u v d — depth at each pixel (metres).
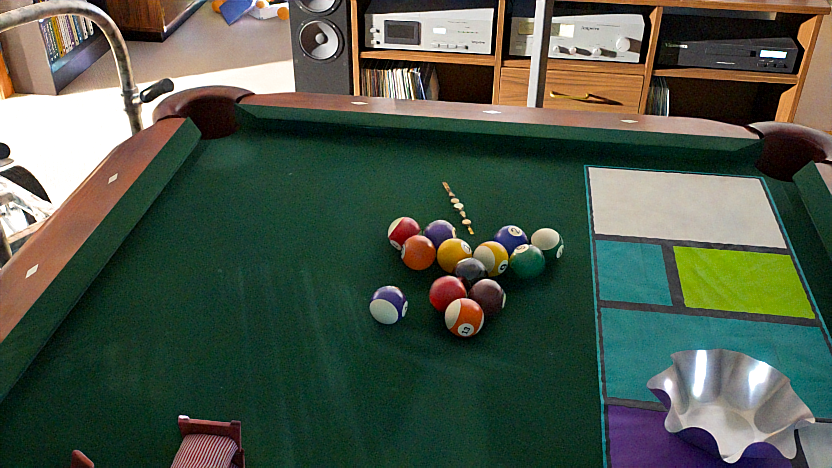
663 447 1.022
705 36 2.736
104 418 1.054
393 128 1.656
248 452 1.010
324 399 1.085
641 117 1.697
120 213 1.376
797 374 1.131
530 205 1.488
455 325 1.158
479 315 1.162
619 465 0.998
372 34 2.815
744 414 1.065
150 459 0.999
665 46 2.711
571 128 1.650
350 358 1.151
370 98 1.760
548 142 1.637
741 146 1.597
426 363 1.144
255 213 1.457
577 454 1.013
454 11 2.810
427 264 1.296
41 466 0.989
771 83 2.979
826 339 1.192
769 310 1.245
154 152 1.553
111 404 1.074
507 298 1.265
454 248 1.281
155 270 1.315
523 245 1.287
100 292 1.267
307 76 3.126
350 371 1.129
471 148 1.665
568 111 1.717
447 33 2.781
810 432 1.037
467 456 1.008
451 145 1.675
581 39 2.736
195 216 1.447
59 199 2.929
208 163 1.604
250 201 1.490
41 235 1.321
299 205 1.480
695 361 1.079
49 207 2.374
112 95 3.651
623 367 1.140
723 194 1.524
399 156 1.635
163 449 1.013
